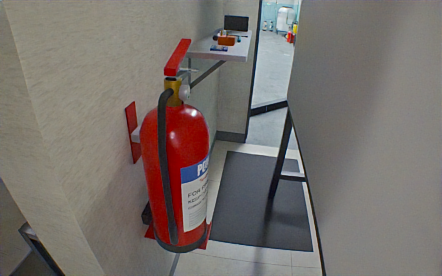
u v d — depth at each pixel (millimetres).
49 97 259
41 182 305
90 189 373
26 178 310
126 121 477
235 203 1509
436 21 205
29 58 217
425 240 193
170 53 679
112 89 406
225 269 1116
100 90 369
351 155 406
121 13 384
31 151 274
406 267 210
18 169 303
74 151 323
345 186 413
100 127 385
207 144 483
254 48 1699
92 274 449
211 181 1689
